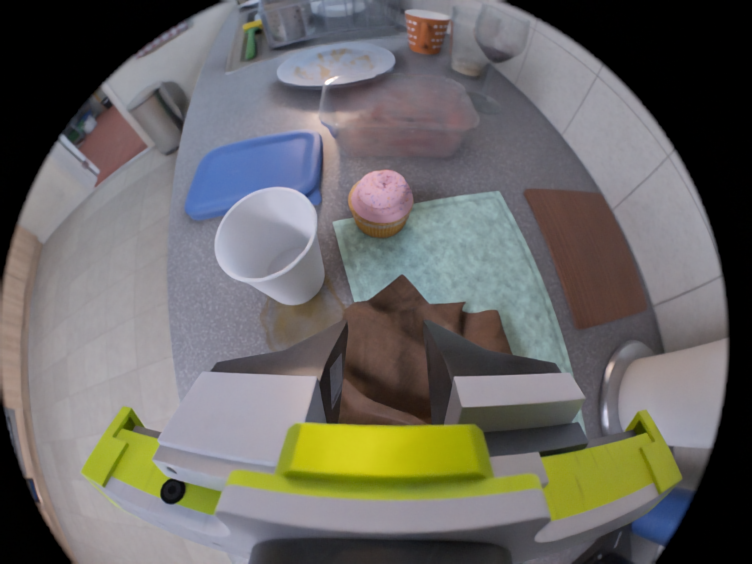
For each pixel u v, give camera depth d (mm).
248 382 74
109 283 1322
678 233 167
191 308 276
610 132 204
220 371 82
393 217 237
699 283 151
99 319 1285
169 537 1052
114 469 56
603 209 273
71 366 1248
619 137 193
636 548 190
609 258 261
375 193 225
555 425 66
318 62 334
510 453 61
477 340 230
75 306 1323
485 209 276
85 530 1035
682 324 197
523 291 259
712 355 97
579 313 252
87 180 1430
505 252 267
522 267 263
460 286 262
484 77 333
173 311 277
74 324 1299
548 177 288
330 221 285
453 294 261
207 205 285
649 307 252
